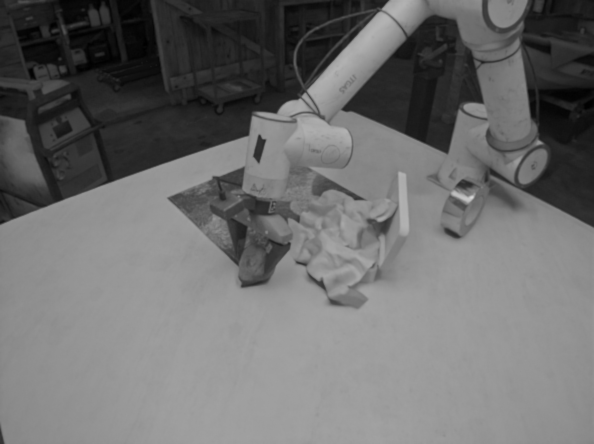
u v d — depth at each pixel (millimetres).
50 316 716
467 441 535
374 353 662
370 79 4231
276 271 820
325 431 555
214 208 649
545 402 574
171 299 758
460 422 559
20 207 1859
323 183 1085
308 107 754
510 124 776
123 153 2871
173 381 618
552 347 657
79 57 4817
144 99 3790
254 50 3808
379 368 639
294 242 862
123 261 842
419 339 683
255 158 658
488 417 562
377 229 840
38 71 4371
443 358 650
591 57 2341
